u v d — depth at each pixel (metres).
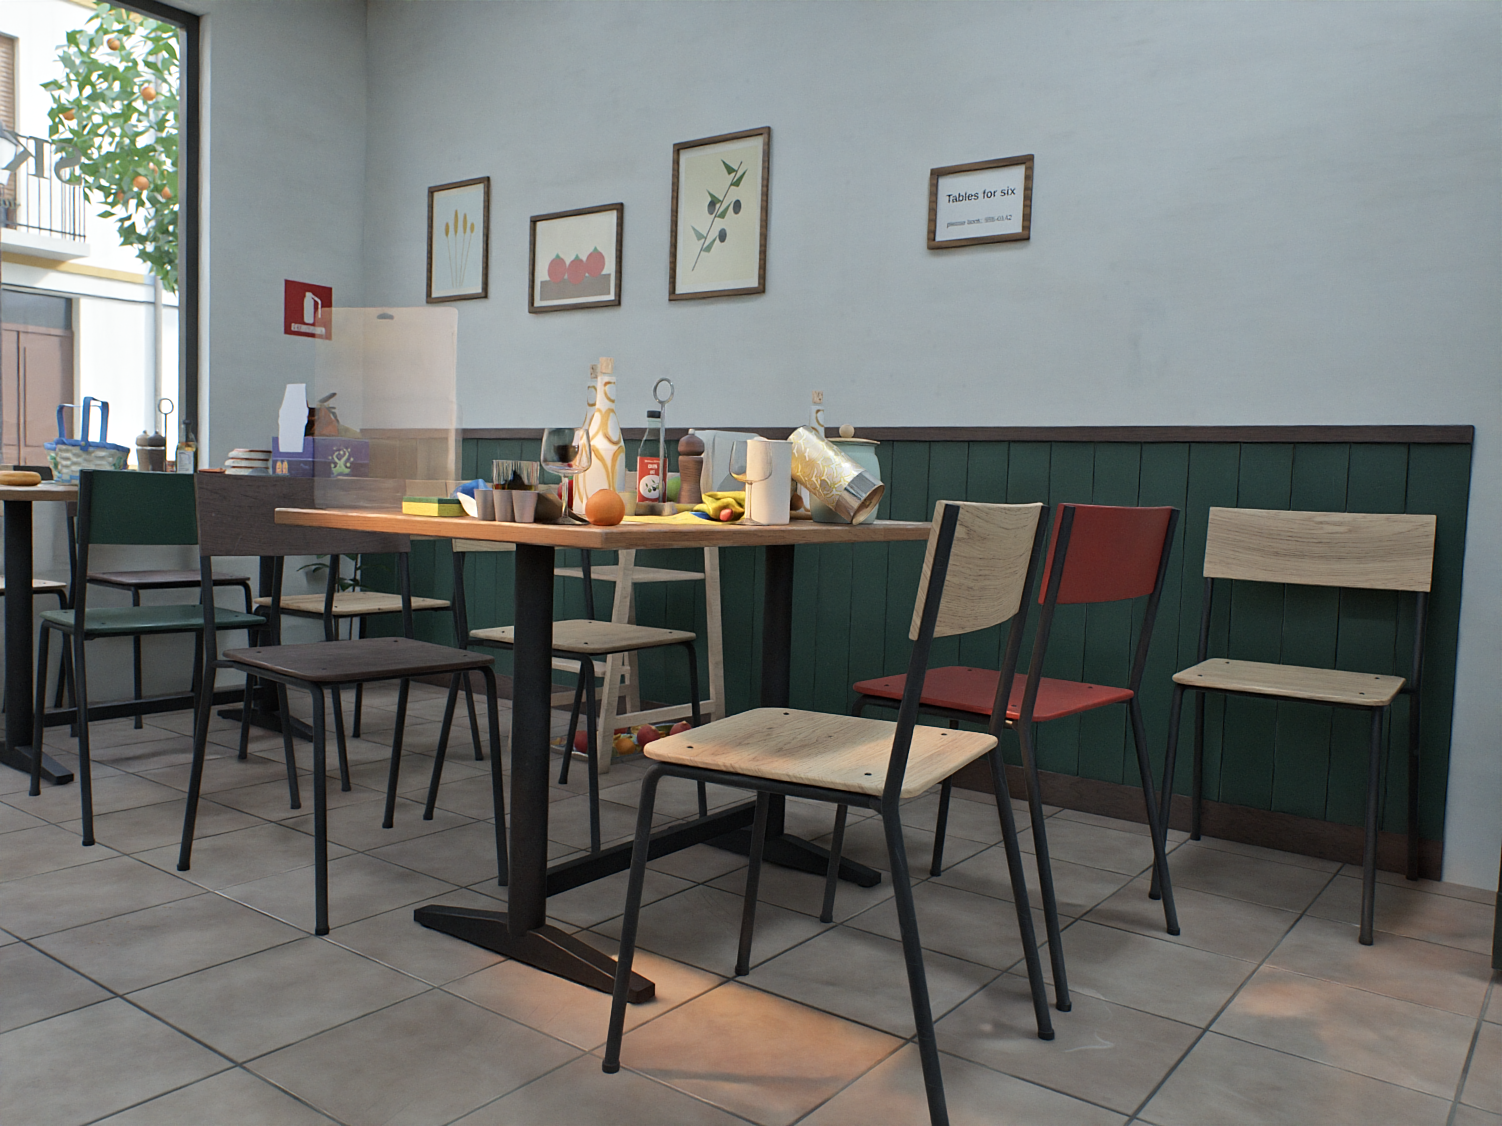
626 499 2.127
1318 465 2.735
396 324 4.728
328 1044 1.695
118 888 2.292
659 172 3.893
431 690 4.539
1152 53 2.938
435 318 4.585
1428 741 2.621
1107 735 3.051
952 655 3.305
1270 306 2.795
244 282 4.435
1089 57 3.032
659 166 3.892
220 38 4.299
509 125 4.306
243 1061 1.639
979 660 3.257
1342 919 2.355
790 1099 1.587
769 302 3.649
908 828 2.890
